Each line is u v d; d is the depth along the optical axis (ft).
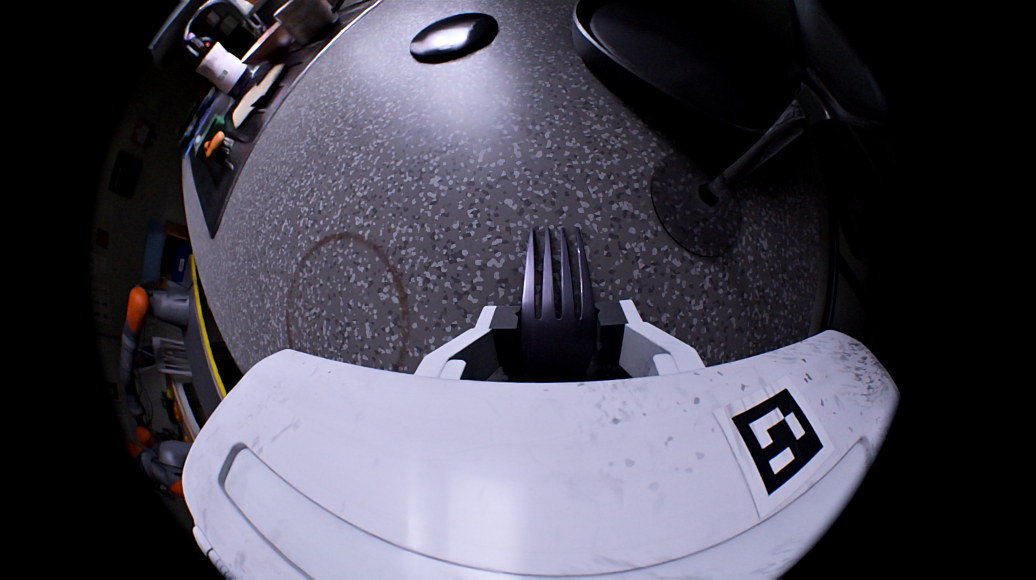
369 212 0.429
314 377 0.174
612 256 0.352
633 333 0.235
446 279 0.384
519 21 0.473
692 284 0.325
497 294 0.369
